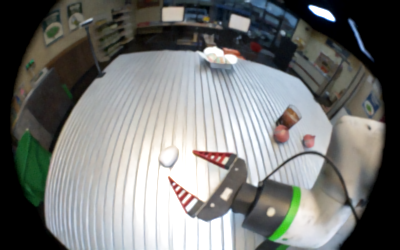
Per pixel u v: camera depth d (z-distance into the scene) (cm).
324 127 51.7
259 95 56.1
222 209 15.6
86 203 18.8
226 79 60.4
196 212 16.8
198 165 32.2
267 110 49.9
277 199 11.3
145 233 19.7
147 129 37.2
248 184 17.2
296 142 40.7
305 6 177.9
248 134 41.5
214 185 29.2
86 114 37.2
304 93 74.0
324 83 225.5
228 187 18.6
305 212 7.7
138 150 32.5
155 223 21.3
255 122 44.3
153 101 45.9
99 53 213.7
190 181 29.3
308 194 9.7
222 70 66.5
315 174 31.3
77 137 30.4
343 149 5.9
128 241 16.2
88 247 9.1
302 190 11.0
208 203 17.0
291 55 240.4
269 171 32.4
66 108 112.8
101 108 40.1
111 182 25.2
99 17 143.6
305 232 5.8
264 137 40.5
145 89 48.9
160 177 30.0
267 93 59.9
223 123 42.1
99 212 18.8
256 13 316.5
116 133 34.6
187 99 47.4
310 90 291.3
